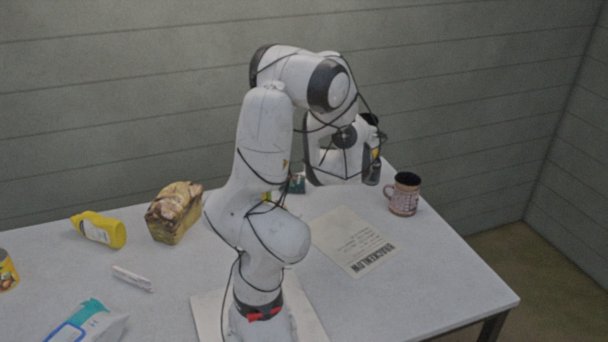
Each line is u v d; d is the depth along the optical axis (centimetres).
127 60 143.9
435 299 128.4
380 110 193.4
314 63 86.1
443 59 191.4
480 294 130.3
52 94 140.8
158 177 170.5
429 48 185.7
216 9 145.9
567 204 249.2
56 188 157.6
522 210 276.9
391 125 200.2
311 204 162.2
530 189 268.0
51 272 132.4
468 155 230.4
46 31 130.9
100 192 164.8
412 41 180.7
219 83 159.7
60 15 130.1
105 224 136.6
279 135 86.2
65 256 137.8
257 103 84.2
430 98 200.3
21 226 160.2
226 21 149.1
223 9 146.7
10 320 118.2
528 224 278.3
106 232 136.9
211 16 146.4
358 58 175.6
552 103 233.7
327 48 168.3
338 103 88.1
